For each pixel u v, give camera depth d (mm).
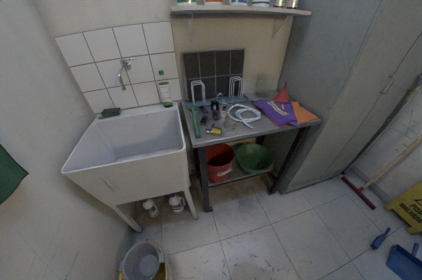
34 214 416
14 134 398
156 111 875
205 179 892
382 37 481
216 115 763
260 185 1412
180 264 945
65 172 522
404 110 942
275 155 1299
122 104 896
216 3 604
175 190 802
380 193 1198
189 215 1215
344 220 1089
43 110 529
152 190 746
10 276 304
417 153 900
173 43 754
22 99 439
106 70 752
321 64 707
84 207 669
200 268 924
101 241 729
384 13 418
